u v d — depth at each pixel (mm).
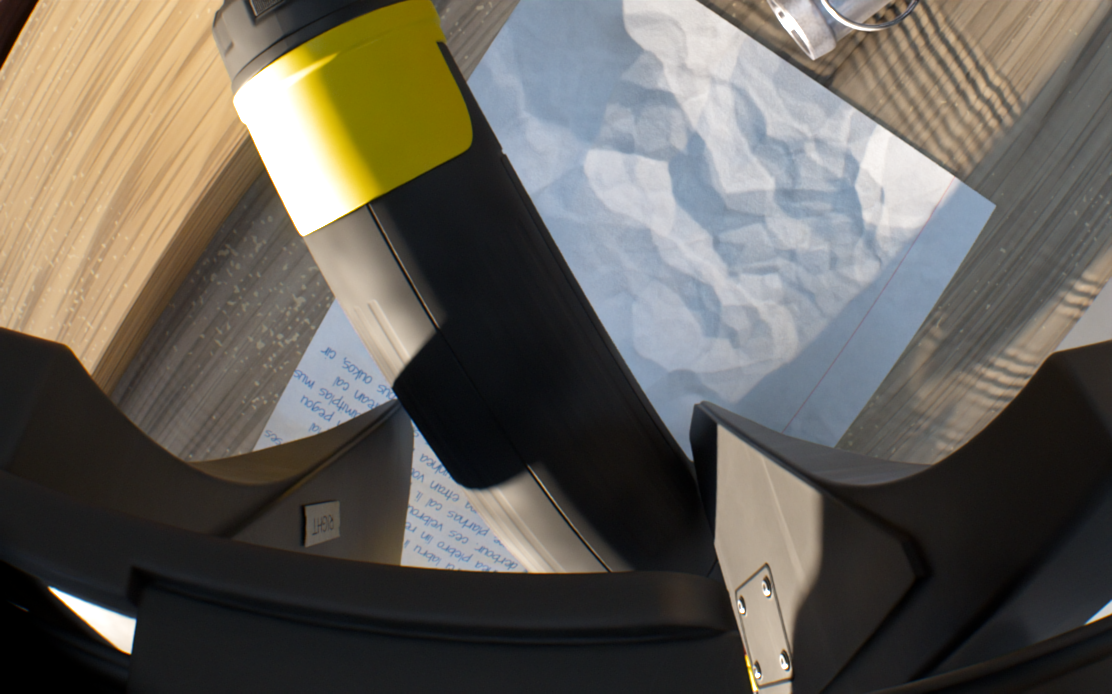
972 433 259
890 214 259
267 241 236
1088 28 270
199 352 230
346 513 87
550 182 247
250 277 234
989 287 262
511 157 246
